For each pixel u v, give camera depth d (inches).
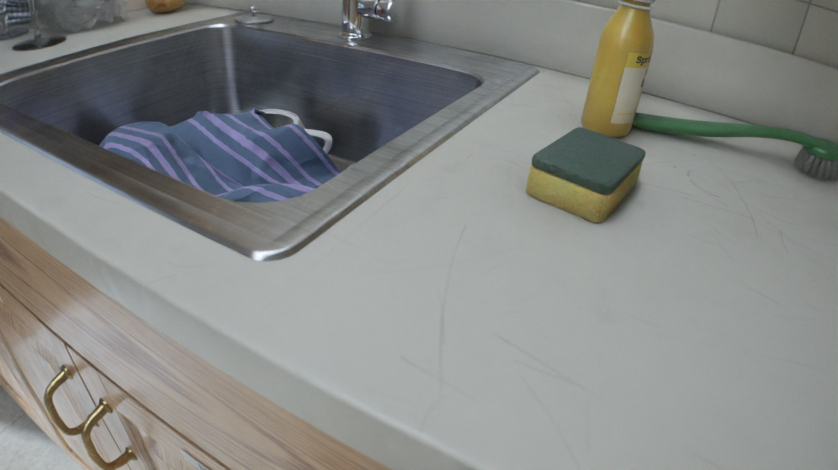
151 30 30.00
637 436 8.19
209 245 11.74
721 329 10.63
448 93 26.61
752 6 21.59
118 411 19.02
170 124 30.90
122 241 11.55
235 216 12.69
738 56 22.61
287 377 9.08
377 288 10.99
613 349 9.94
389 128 29.25
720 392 9.08
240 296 10.38
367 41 29.27
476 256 12.27
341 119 30.60
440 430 8.11
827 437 8.14
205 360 10.59
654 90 25.46
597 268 12.24
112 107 26.84
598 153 15.07
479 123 19.65
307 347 9.39
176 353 12.36
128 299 11.26
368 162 15.81
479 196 14.76
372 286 11.03
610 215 14.49
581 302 11.12
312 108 31.30
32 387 29.71
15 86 21.46
